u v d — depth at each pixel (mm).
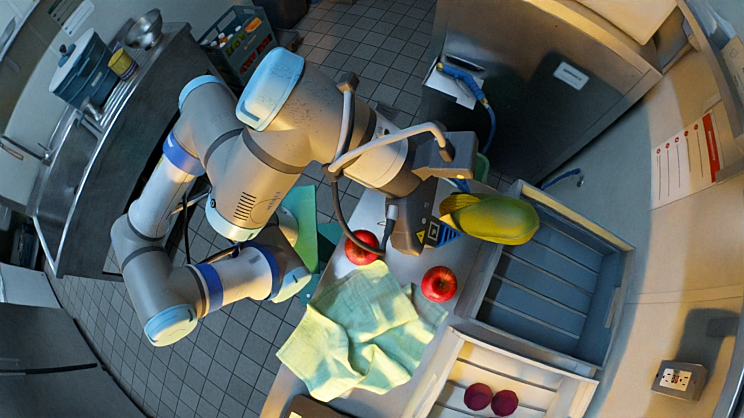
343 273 613
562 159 1134
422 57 1834
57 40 454
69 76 505
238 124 227
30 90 419
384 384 550
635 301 492
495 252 492
